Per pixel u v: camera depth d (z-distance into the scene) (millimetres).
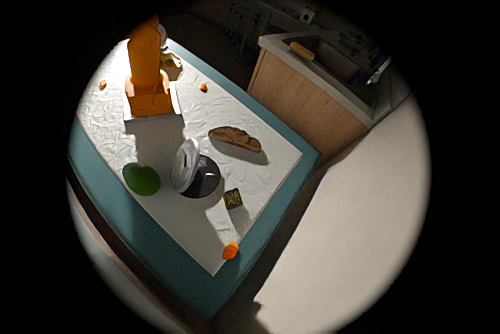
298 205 611
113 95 468
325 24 1634
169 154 437
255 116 613
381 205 235
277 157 550
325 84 515
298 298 239
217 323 387
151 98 411
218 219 397
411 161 231
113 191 349
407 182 213
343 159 547
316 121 624
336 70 843
